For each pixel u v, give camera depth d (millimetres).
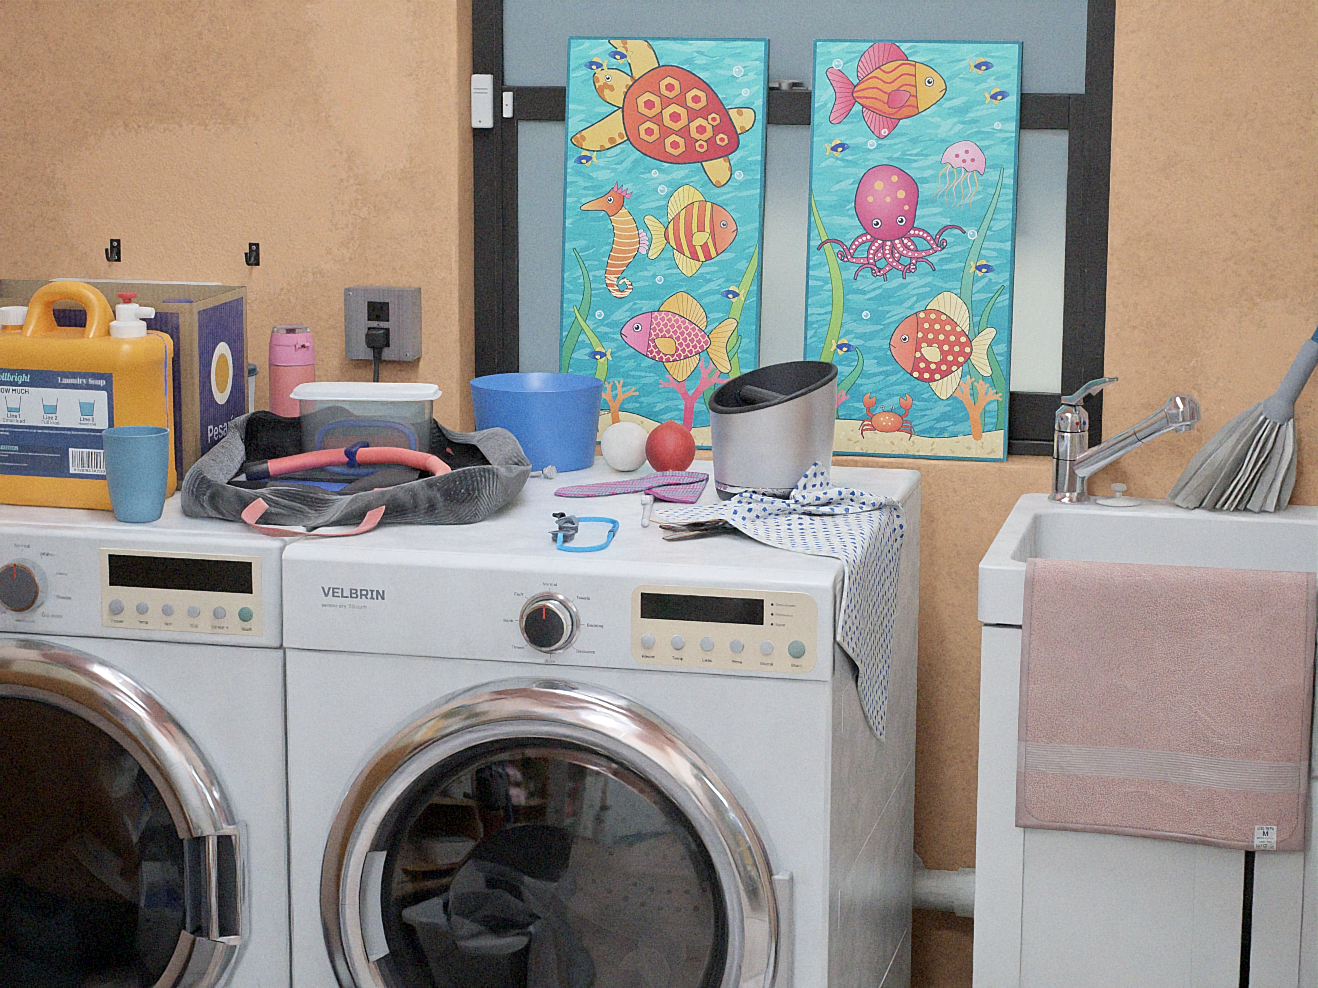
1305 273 4031
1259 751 3582
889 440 4224
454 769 3507
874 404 4225
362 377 4383
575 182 4304
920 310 4200
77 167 4430
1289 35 3979
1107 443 4040
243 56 4336
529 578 3440
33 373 3714
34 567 3605
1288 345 4054
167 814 3602
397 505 3624
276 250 4379
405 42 4274
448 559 3468
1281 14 3976
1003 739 3703
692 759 3391
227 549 3554
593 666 3442
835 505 3710
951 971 4334
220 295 3920
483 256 4388
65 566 3609
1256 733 3580
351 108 4311
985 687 3696
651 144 4273
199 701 3606
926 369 4204
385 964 3543
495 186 4364
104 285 4062
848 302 4223
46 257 4469
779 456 3731
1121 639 3632
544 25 4348
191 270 4416
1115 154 4063
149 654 3611
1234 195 4035
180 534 3582
